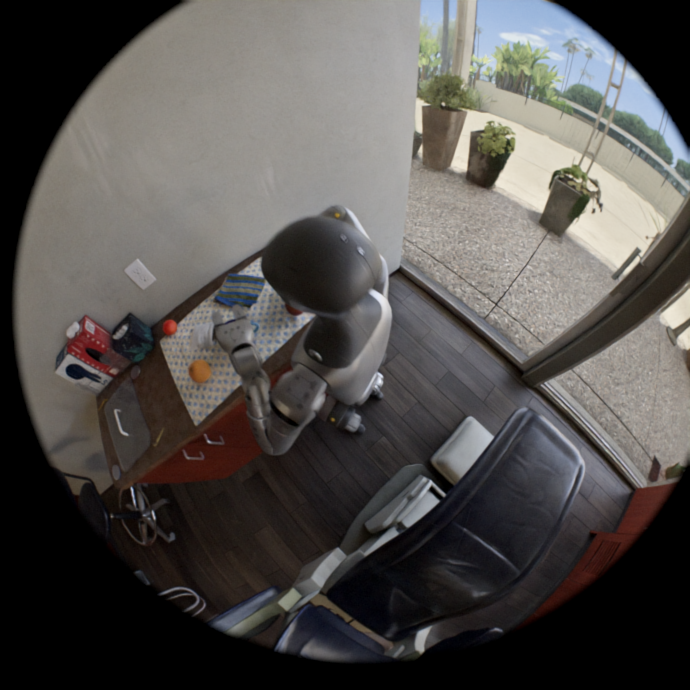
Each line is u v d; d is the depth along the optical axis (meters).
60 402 0.375
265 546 0.824
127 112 0.249
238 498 0.986
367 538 0.883
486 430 1.169
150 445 0.447
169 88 0.293
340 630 0.263
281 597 0.322
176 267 0.660
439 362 1.482
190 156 0.477
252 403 0.392
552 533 0.392
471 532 0.451
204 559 0.681
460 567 0.386
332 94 0.626
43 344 0.280
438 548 0.435
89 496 0.354
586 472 0.918
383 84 0.702
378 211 1.263
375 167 1.020
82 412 0.499
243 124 0.523
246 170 0.639
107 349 0.492
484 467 0.581
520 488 0.515
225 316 0.706
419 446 1.190
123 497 0.771
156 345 0.645
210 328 0.662
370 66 0.608
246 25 0.279
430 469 1.109
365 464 1.143
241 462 0.973
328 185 0.919
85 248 0.353
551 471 0.539
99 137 0.226
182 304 0.747
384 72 0.658
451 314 1.689
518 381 1.367
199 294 0.771
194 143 0.459
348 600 0.390
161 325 0.693
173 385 0.566
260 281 0.776
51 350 0.319
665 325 1.459
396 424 1.270
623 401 1.134
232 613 0.197
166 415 0.510
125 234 0.451
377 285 0.438
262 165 0.666
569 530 0.705
